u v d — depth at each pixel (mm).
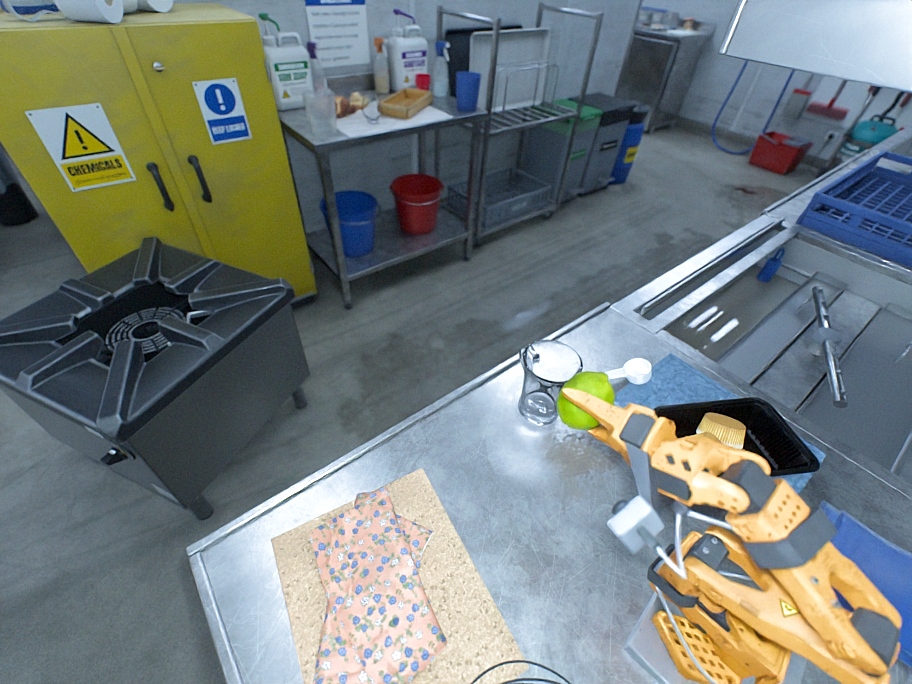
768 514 320
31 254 2460
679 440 387
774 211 1295
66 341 1374
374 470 605
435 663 444
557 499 586
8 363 1096
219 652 439
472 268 2571
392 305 2277
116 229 1490
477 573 510
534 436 660
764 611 354
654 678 447
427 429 660
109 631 1177
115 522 1391
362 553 500
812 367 939
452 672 440
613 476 616
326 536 493
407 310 2252
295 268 2026
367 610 455
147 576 1281
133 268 1430
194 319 1779
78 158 1321
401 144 2548
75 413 995
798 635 339
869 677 311
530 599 495
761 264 1314
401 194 2254
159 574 1286
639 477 359
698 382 754
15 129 1205
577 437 662
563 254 2738
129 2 1320
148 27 1256
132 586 1260
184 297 1526
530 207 2878
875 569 527
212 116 1476
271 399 1497
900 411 860
